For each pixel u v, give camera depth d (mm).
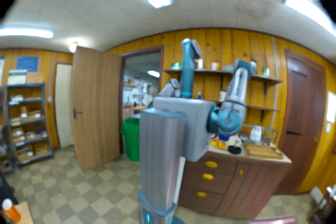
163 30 1326
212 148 859
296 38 504
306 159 670
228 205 785
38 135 1216
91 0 542
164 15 974
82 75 1261
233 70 442
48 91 1486
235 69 425
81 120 1370
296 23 314
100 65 1472
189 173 928
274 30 651
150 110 416
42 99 1177
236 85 393
